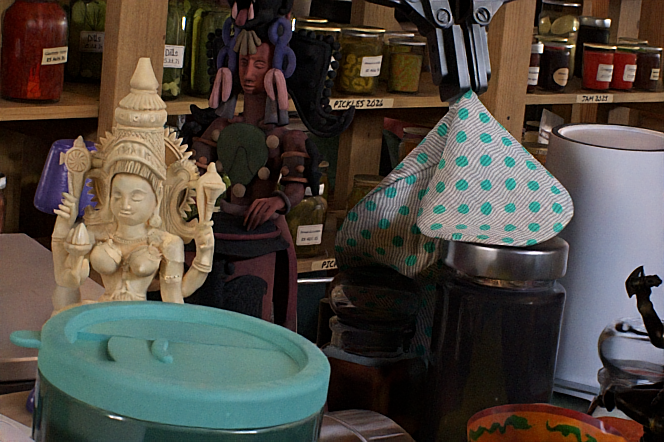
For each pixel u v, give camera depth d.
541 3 4.173
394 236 0.950
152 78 0.762
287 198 0.879
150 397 0.439
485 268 0.893
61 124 2.496
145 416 0.440
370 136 3.281
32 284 1.263
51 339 0.463
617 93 3.308
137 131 0.759
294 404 0.455
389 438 0.674
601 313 1.021
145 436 0.441
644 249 1.023
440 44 0.940
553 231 0.899
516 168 0.920
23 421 0.950
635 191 1.011
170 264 0.775
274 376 0.474
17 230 2.714
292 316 0.922
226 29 0.900
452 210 0.920
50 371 0.458
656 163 1.015
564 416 0.659
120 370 0.445
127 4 2.333
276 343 0.503
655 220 1.025
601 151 1.007
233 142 0.901
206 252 0.775
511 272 0.890
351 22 3.224
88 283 1.284
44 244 2.699
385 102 2.816
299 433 0.461
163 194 0.782
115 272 0.778
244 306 0.886
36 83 2.314
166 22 2.391
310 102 0.905
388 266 0.978
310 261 2.765
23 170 2.897
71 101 2.392
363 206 0.947
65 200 0.781
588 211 1.015
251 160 0.898
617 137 1.088
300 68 0.906
